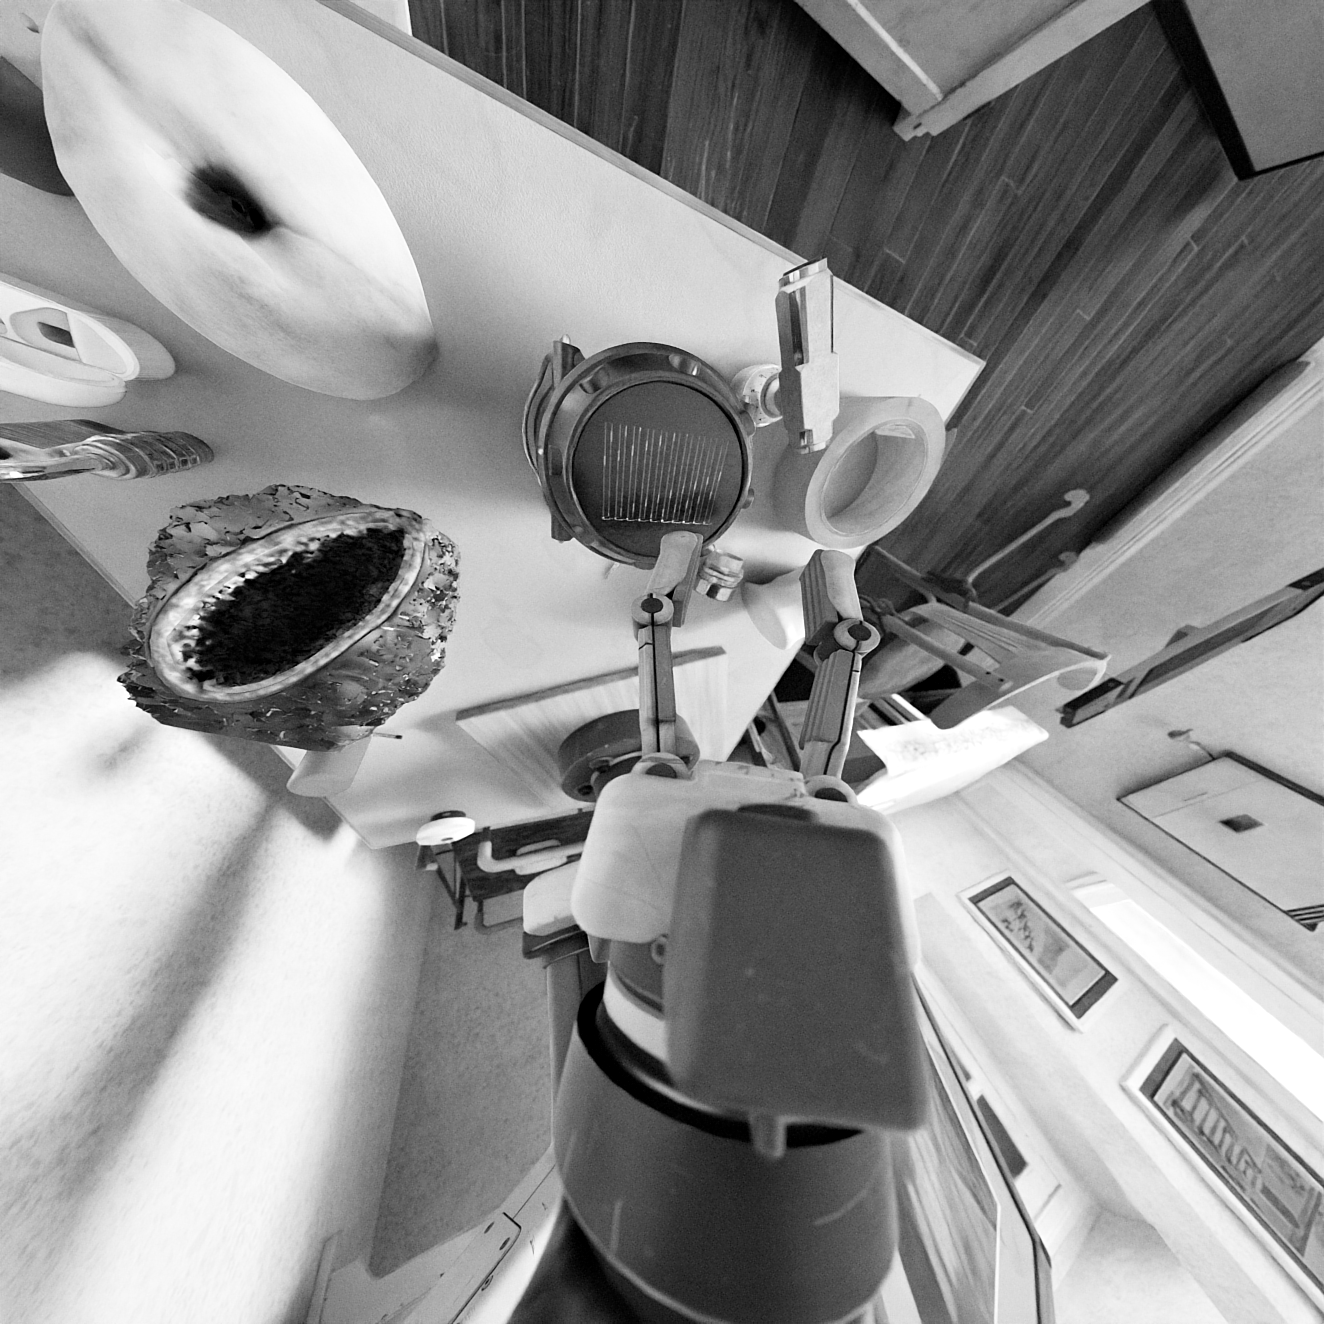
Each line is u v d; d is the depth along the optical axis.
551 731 0.372
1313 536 1.285
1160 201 0.793
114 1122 0.225
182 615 0.144
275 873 0.370
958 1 0.414
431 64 0.116
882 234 0.688
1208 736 1.499
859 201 0.645
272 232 0.095
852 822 0.058
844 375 0.225
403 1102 0.656
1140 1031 1.024
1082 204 0.753
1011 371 0.976
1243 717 1.423
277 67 0.088
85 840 0.215
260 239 0.095
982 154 0.651
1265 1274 0.709
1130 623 1.683
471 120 0.126
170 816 0.266
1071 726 1.433
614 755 0.367
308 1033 0.413
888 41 0.465
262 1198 0.339
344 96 0.116
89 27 0.074
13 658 0.188
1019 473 1.267
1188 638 1.050
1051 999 1.027
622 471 0.119
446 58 0.116
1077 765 1.862
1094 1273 1.598
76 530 0.168
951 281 0.780
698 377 0.106
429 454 0.189
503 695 0.334
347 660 0.159
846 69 0.539
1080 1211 1.789
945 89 0.505
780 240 0.650
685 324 0.183
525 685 0.334
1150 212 0.803
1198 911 1.428
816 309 0.140
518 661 0.310
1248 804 1.358
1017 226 0.745
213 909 0.298
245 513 0.154
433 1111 0.655
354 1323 0.399
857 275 0.721
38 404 0.140
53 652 0.204
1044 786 1.884
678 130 0.531
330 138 0.096
